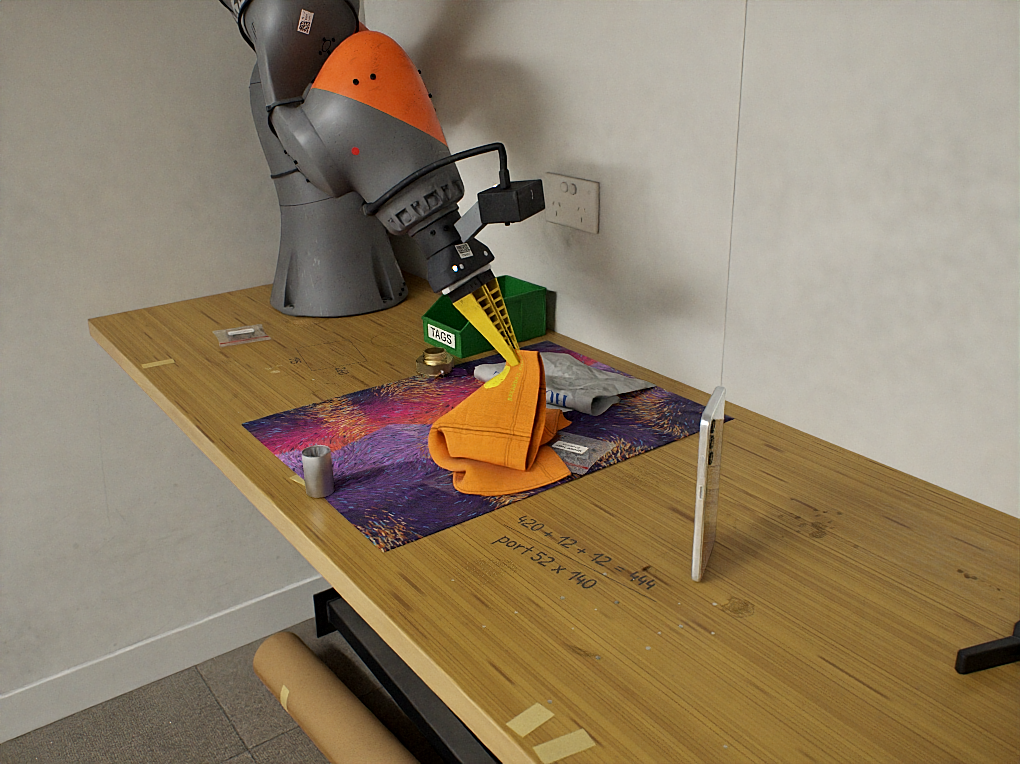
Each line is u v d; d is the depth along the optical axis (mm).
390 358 1367
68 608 1714
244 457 1077
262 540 1912
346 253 1543
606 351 1373
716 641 748
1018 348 874
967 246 890
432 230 992
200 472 1788
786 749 639
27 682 1709
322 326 1513
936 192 903
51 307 1546
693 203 1163
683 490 979
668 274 1229
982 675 703
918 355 960
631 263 1283
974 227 880
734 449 1064
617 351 1352
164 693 1817
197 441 1168
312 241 1535
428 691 1708
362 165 966
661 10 1131
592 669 721
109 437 1666
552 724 667
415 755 1650
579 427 1126
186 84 1568
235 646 1934
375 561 869
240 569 1902
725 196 1119
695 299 1200
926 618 769
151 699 1802
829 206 1004
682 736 653
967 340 913
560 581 831
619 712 676
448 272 979
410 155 962
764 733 654
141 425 1694
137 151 1553
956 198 888
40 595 1676
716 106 1098
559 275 1422
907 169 922
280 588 1972
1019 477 903
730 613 782
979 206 872
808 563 847
